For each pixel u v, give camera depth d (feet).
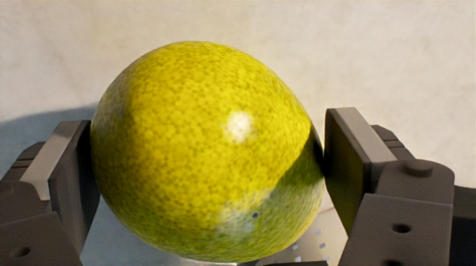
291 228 0.473
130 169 0.394
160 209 0.399
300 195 0.450
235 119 0.393
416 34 0.593
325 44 0.585
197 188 0.389
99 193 0.490
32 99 0.576
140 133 0.386
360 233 0.251
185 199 0.392
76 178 0.412
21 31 0.536
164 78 0.397
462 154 0.693
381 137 0.444
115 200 0.417
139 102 0.389
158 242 0.433
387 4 0.569
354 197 0.398
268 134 0.406
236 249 0.443
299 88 0.610
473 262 0.336
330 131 0.467
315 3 0.558
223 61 0.416
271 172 0.410
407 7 0.574
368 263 0.230
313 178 0.466
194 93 0.391
